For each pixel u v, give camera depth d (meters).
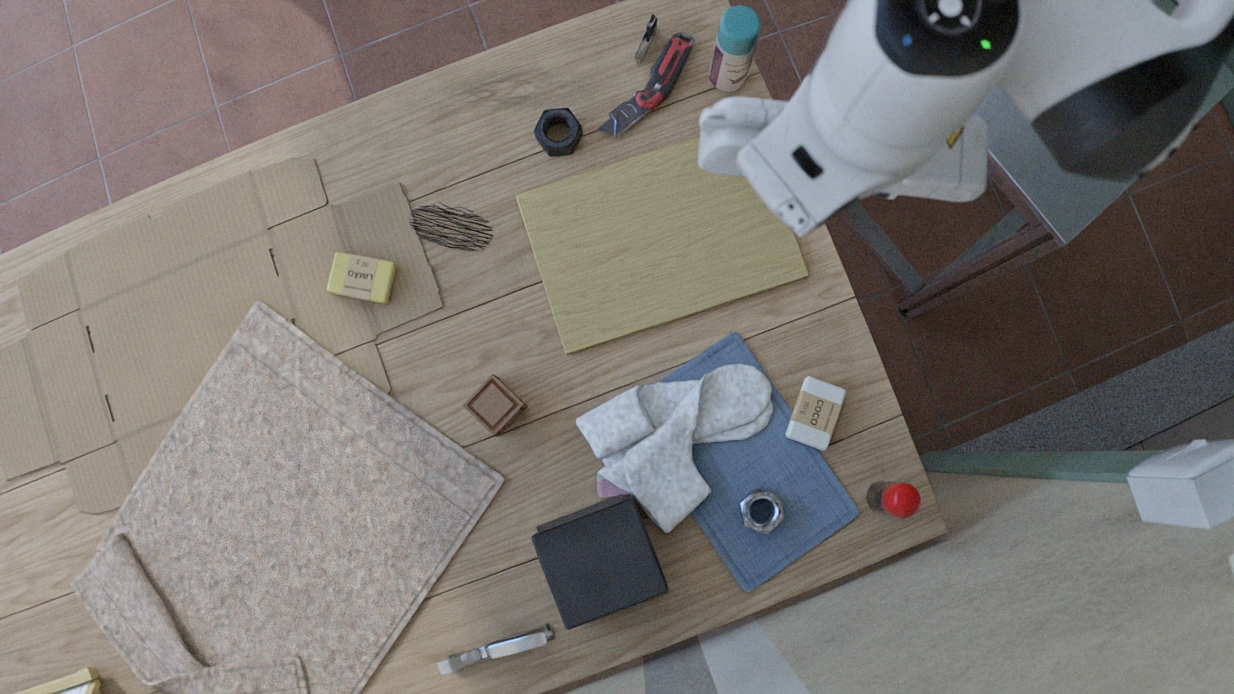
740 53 1.098
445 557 1.150
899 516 1.061
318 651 1.135
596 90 1.223
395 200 1.205
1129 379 2.021
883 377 1.177
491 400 1.126
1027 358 2.029
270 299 1.191
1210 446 0.793
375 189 1.210
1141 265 2.052
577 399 1.177
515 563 1.154
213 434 1.167
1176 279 2.048
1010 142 1.271
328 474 1.161
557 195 1.195
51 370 1.182
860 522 1.157
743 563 1.148
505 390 1.127
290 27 2.132
